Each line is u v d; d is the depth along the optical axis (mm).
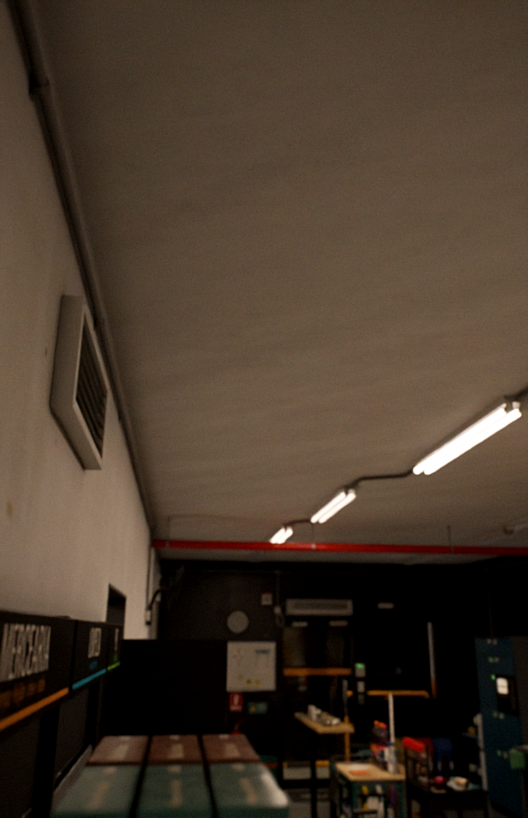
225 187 1544
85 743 1806
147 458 3949
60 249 1364
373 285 1976
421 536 7076
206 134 1380
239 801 535
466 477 4398
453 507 5444
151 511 5676
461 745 9189
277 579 9523
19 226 1038
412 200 1587
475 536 7061
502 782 7590
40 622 941
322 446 3681
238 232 1717
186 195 1572
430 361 2526
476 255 1817
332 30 1140
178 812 510
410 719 9205
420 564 9891
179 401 2973
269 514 5798
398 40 1159
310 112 1320
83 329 1481
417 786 5494
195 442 3613
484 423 3084
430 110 1314
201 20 1123
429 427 3334
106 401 1895
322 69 1219
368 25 1131
